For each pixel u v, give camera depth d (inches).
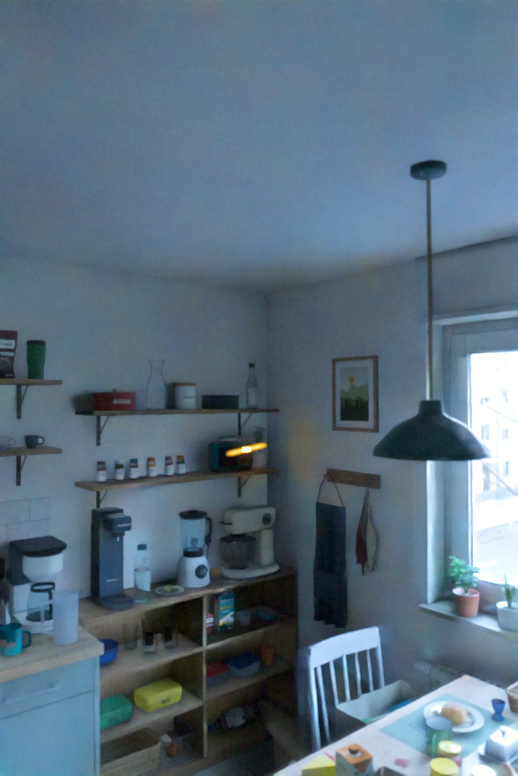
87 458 113.63
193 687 117.83
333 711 122.98
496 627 94.59
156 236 92.82
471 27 40.29
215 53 43.44
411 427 61.60
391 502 112.17
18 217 82.71
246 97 49.89
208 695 117.53
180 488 126.32
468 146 59.60
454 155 61.84
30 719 84.46
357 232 90.78
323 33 41.04
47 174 66.88
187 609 119.96
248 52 43.32
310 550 129.15
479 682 90.49
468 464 104.33
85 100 50.24
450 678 95.99
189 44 42.30
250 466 131.31
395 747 73.61
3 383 96.05
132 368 119.94
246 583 122.14
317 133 56.74
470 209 79.61
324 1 37.67
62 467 110.56
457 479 105.78
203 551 129.58
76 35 41.14
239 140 58.27
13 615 97.27
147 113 52.64
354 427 119.02
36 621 94.33
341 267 115.07
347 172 66.60
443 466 109.13
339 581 118.82
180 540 126.03
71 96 49.55
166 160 63.13
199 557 119.09
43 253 103.32
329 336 125.64
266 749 123.03
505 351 99.79
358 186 71.02
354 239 94.79
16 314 105.94
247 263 111.57
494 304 94.45
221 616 122.85
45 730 85.74
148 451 121.78
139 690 113.57
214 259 108.30
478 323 103.80
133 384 120.00
